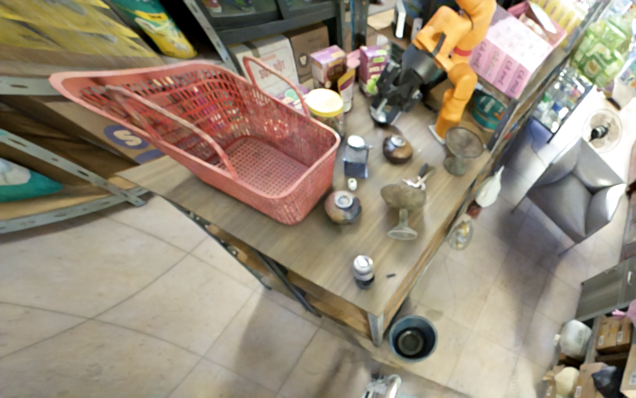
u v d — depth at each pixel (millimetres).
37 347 891
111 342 955
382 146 936
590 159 2311
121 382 939
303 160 790
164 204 1157
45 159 884
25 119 997
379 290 820
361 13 856
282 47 1348
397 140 937
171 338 1047
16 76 805
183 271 1135
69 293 948
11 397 851
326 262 756
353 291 777
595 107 4259
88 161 1022
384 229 883
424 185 1005
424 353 1671
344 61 838
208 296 1173
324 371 1404
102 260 1007
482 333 2003
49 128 1011
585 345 2038
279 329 1334
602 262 3012
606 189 2354
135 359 972
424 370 1709
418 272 1544
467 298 2023
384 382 1441
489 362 1964
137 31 955
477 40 748
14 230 923
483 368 1926
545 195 2196
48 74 828
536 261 2495
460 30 470
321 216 781
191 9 950
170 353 1032
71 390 890
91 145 1041
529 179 2790
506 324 2134
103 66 888
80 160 1014
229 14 1062
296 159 770
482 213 2332
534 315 2302
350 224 820
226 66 1119
